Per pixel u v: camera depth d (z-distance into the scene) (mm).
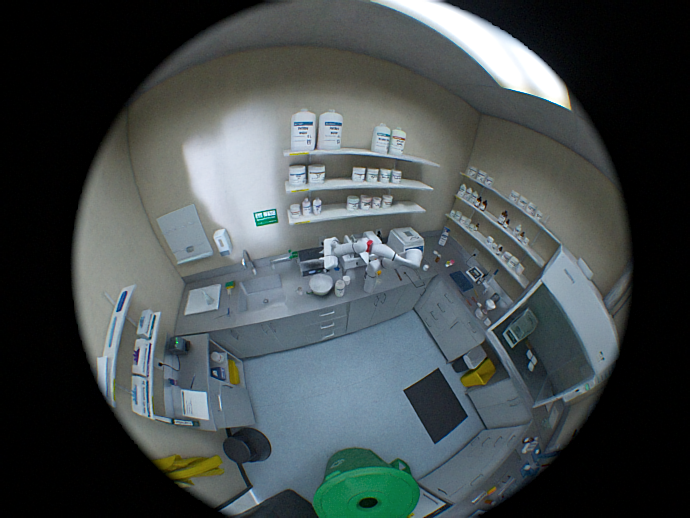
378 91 827
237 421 796
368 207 1392
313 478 722
